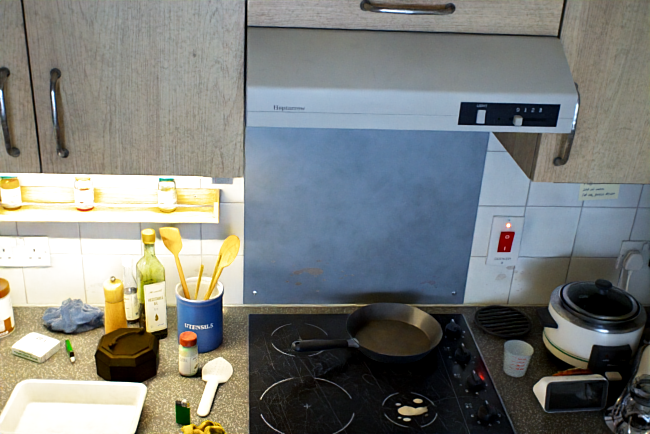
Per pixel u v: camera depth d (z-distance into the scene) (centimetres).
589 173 169.2
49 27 146.6
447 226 209.0
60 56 149.2
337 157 197.7
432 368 193.2
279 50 145.4
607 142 166.2
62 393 174.9
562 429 176.6
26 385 174.0
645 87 161.3
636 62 158.7
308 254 209.6
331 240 208.2
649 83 160.9
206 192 198.0
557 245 214.5
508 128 147.0
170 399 179.0
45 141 156.5
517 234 210.8
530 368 196.2
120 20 147.1
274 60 143.8
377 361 194.6
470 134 197.6
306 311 214.1
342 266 212.1
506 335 205.8
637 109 163.3
